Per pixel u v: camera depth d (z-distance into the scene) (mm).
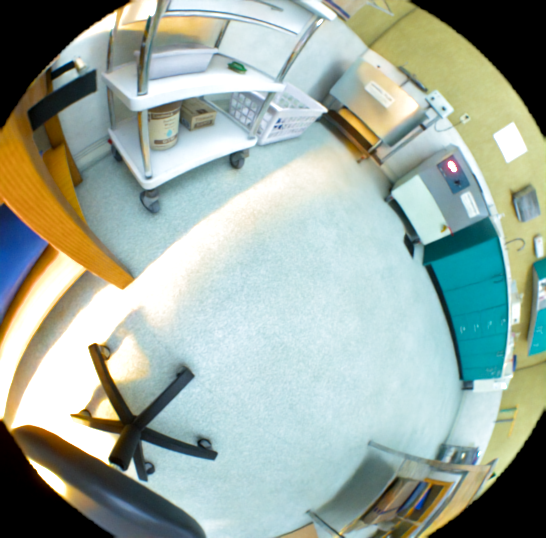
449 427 1362
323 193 1016
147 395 437
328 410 672
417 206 1170
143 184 417
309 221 900
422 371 1069
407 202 1218
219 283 645
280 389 624
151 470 295
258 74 384
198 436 455
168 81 228
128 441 222
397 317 1029
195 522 62
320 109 891
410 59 480
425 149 1113
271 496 431
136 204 578
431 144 1030
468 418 1244
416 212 1208
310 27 168
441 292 1436
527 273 613
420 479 457
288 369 659
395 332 986
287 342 688
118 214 538
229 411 529
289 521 364
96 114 317
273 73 762
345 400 719
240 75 338
